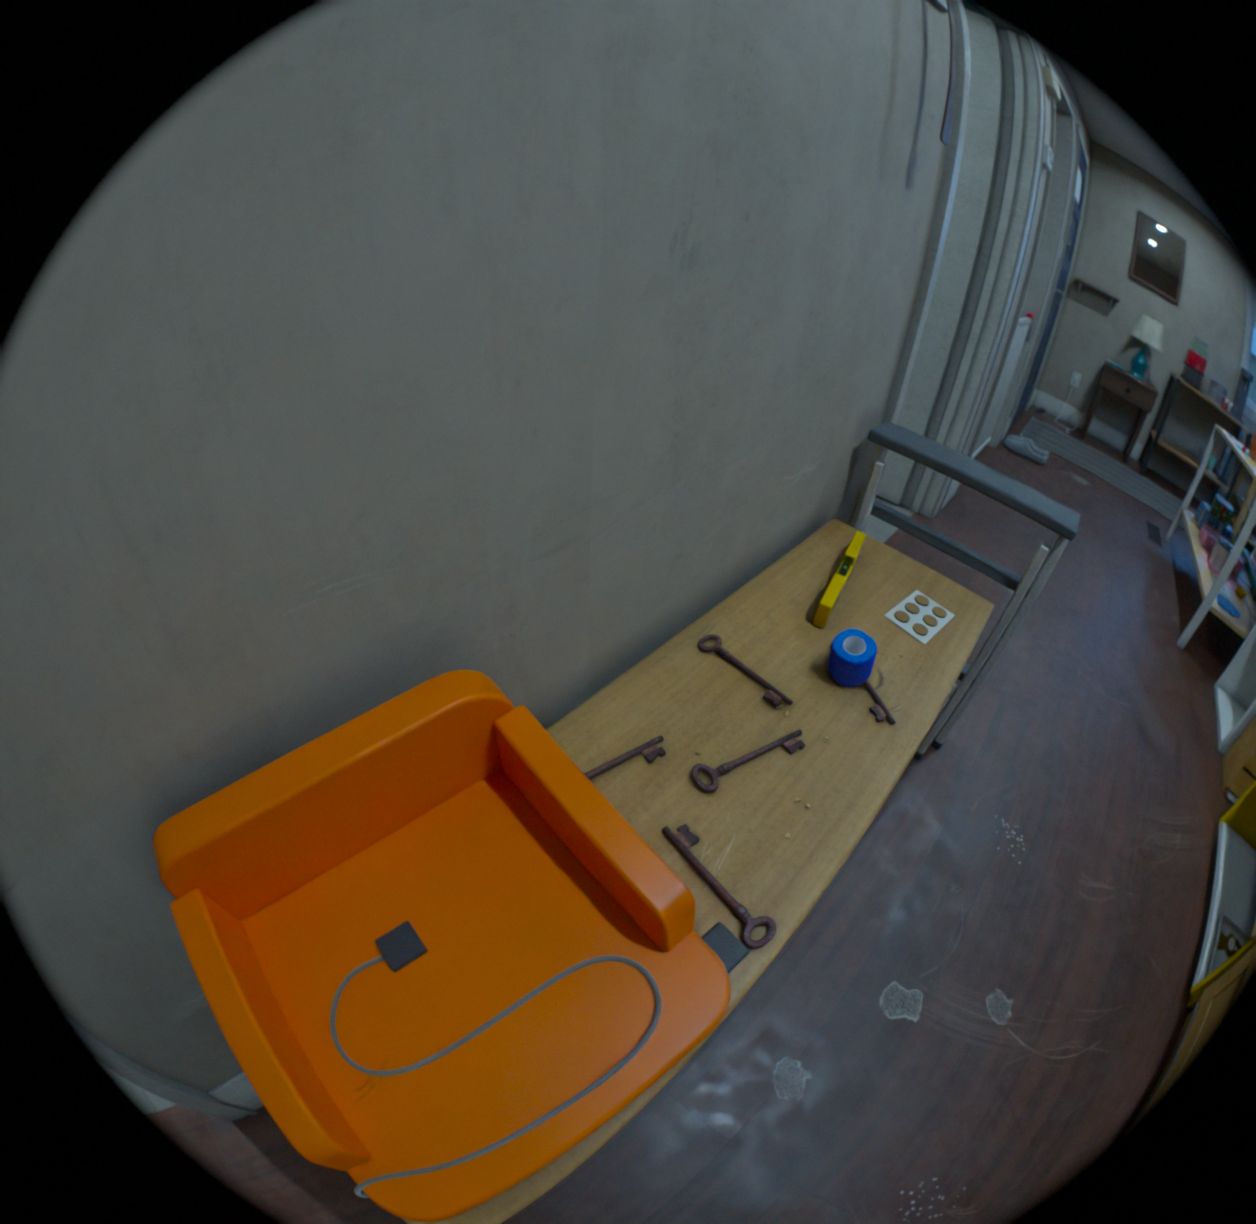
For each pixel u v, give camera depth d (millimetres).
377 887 371
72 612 200
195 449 226
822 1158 570
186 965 351
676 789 558
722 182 392
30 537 162
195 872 276
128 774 261
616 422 465
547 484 443
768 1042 720
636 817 531
